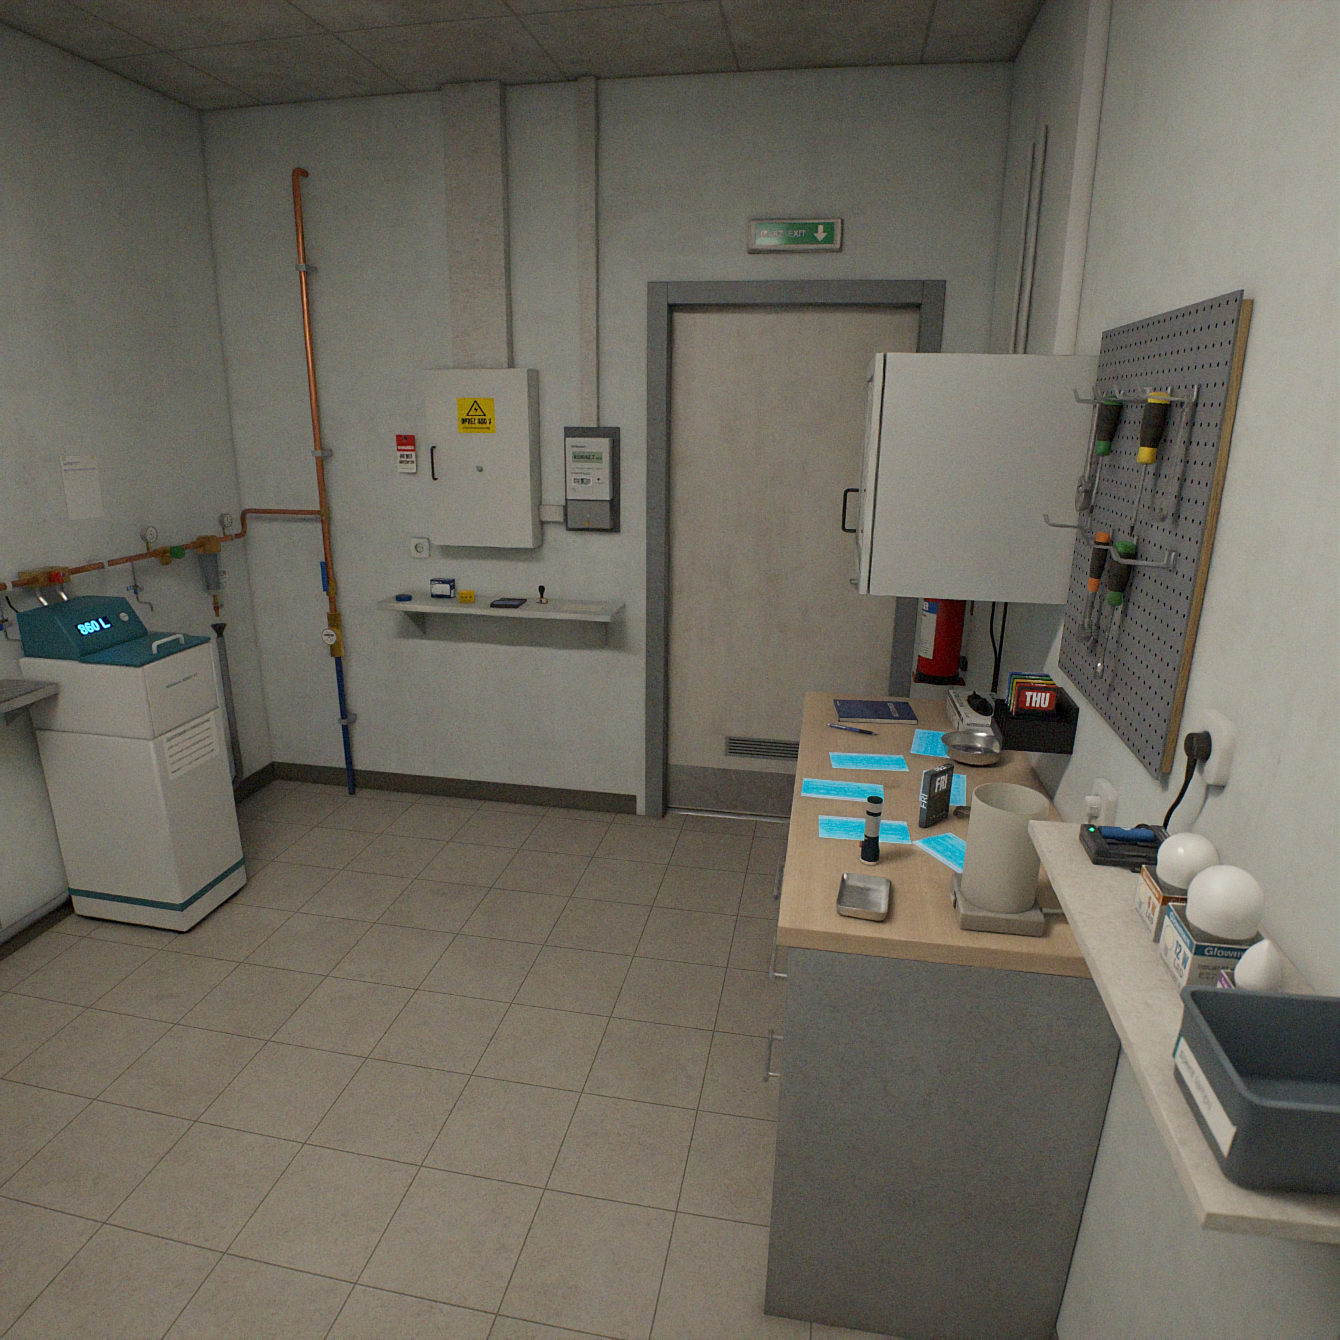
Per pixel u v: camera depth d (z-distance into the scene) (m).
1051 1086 1.374
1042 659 2.005
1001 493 1.764
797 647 3.487
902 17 2.431
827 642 3.459
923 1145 1.450
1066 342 1.865
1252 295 1.049
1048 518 1.623
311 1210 1.833
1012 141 2.700
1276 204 0.993
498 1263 1.727
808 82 2.841
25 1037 2.315
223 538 3.480
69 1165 1.915
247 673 3.786
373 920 2.922
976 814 1.354
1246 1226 0.589
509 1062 2.288
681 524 3.433
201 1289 1.646
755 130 2.912
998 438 1.735
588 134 2.975
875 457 1.790
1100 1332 1.299
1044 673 1.979
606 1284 1.688
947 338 2.988
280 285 3.367
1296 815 0.890
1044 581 1.796
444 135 3.042
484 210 3.091
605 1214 1.844
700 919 2.961
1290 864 0.894
